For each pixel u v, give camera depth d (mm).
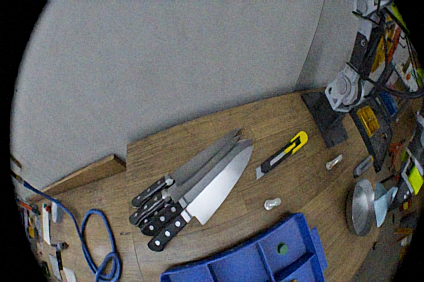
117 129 283
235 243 216
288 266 180
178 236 222
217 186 256
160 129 352
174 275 181
